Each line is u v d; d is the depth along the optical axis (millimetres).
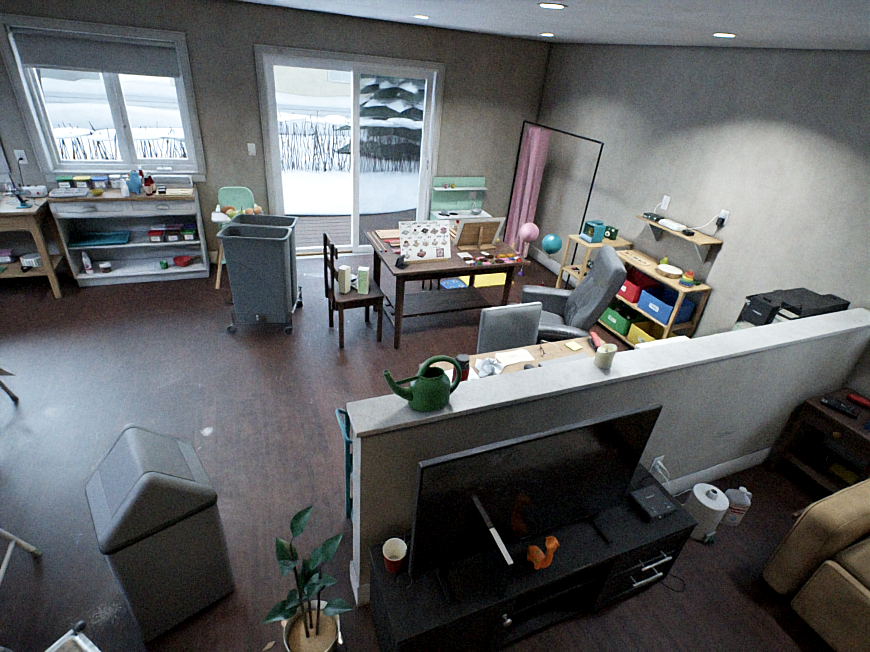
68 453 2633
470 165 5577
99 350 3483
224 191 4449
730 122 3454
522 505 1669
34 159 3984
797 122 3046
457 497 1488
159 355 3498
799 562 2091
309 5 3684
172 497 1627
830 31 2078
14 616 1898
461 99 5141
